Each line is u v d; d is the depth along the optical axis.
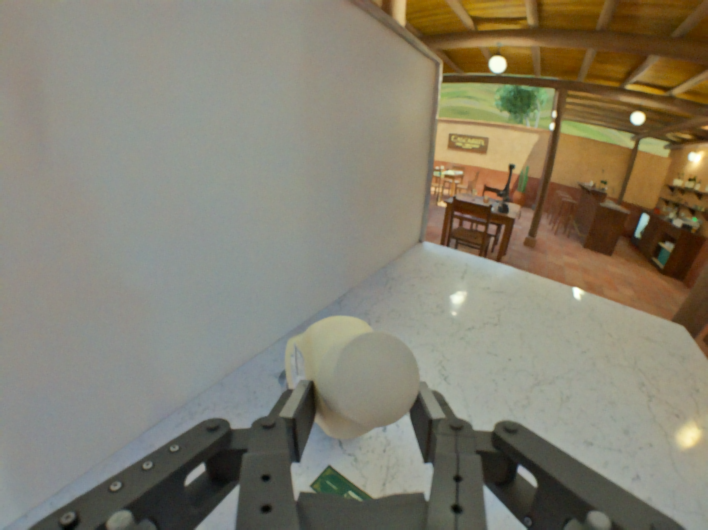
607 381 0.469
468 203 2.316
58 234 0.192
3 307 0.150
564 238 4.259
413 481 0.329
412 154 0.901
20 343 0.168
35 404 0.183
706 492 0.202
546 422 0.403
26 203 0.155
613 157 4.523
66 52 0.138
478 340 0.631
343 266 0.758
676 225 2.796
